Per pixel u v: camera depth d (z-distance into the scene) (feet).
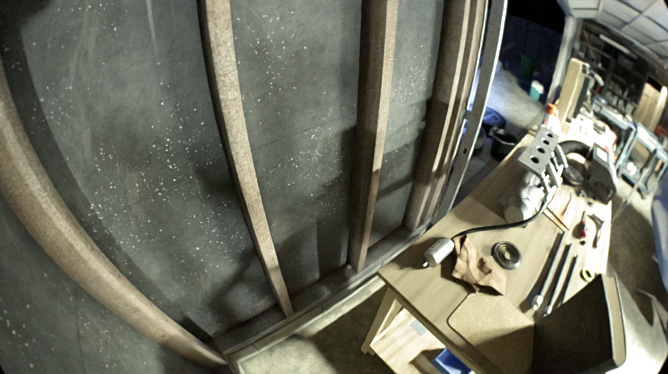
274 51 1.711
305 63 1.926
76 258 0.983
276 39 1.663
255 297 3.252
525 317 1.559
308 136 2.360
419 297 1.854
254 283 3.058
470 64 2.906
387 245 4.566
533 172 1.873
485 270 1.928
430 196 4.459
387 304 2.370
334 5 1.749
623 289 3.518
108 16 0.863
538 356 1.207
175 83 1.396
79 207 1.263
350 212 3.503
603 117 8.553
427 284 1.937
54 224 0.817
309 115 2.245
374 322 2.841
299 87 2.023
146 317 1.572
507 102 12.671
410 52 2.551
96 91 1.048
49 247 0.820
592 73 3.514
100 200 1.376
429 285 1.929
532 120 11.116
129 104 1.250
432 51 2.763
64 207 0.900
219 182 2.030
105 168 1.315
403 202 4.412
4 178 0.502
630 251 4.363
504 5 2.198
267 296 3.422
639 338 2.177
